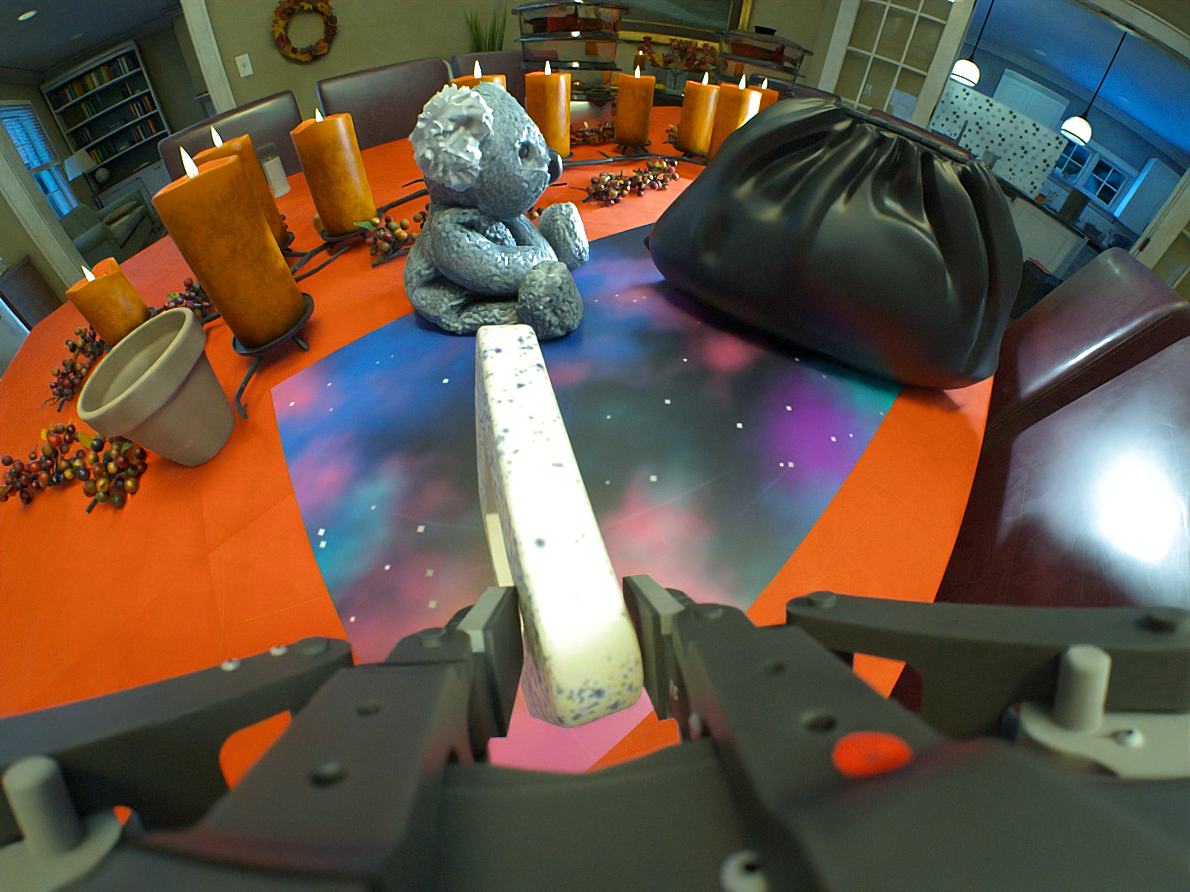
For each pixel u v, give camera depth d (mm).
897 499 246
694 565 211
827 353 307
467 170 213
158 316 177
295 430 241
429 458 238
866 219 224
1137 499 136
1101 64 1285
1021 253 198
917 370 278
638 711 162
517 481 89
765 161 242
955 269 220
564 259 357
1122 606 110
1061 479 223
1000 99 2881
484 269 268
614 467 246
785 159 238
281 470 221
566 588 76
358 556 194
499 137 212
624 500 232
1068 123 1453
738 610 58
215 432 211
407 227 399
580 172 610
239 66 932
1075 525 180
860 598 53
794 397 297
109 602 134
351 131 313
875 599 51
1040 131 1920
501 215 268
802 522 231
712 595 200
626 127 658
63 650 100
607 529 220
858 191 220
